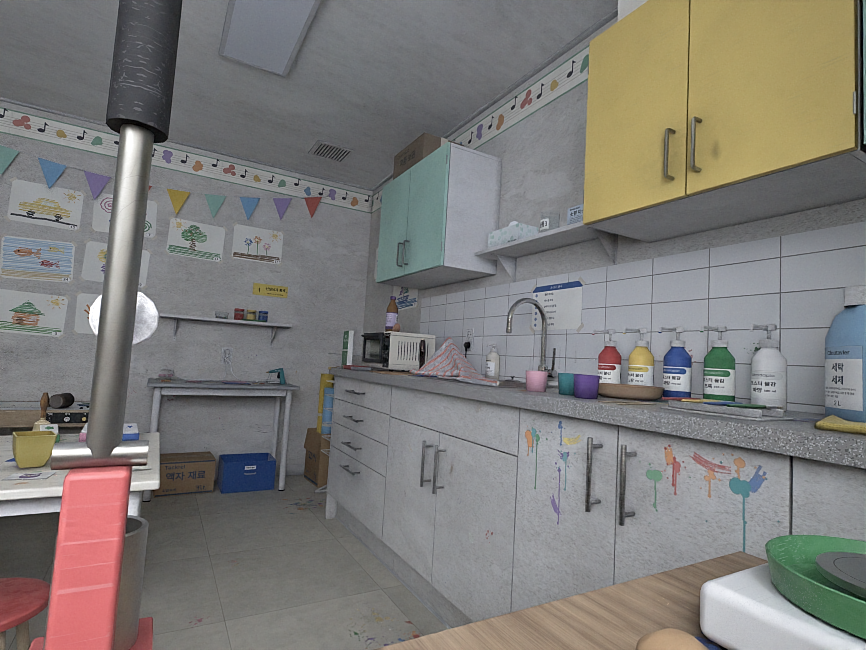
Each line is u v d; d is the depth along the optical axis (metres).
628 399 1.342
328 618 1.738
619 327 1.779
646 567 1.000
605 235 1.810
